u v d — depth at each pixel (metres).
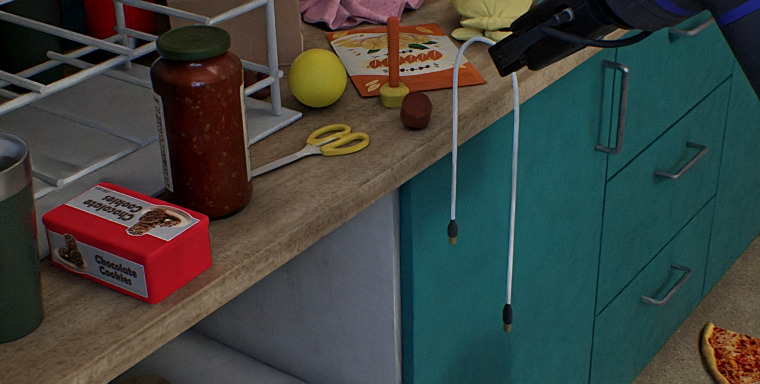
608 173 1.674
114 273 0.944
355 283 1.327
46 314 0.924
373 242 1.280
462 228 1.346
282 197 1.090
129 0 1.156
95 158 1.160
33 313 0.896
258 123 1.226
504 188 1.408
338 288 1.349
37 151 1.178
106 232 0.941
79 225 0.953
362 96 1.290
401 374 1.361
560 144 1.508
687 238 2.072
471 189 1.337
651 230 1.899
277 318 1.444
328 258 1.338
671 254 2.021
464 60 1.382
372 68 1.360
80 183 1.112
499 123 1.350
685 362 2.250
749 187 2.318
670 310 2.108
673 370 2.228
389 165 1.144
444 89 1.310
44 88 0.963
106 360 0.879
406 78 1.335
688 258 2.111
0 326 0.880
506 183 1.408
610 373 1.927
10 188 0.830
